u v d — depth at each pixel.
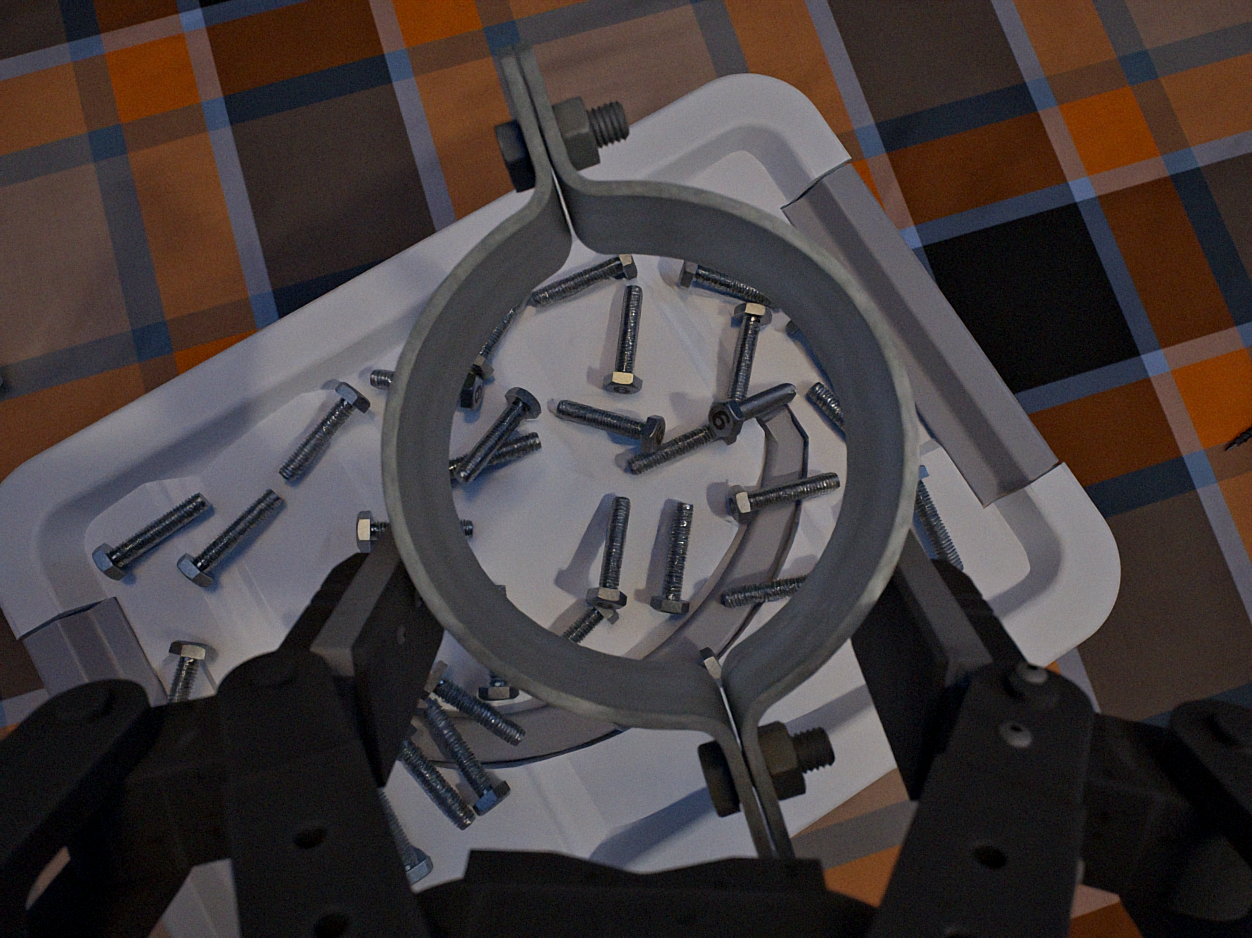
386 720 0.109
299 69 0.411
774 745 0.122
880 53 0.419
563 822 0.229
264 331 0.240
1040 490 0.237
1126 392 0.393
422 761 0.225
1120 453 0.388
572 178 0.112
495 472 0.244
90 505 0.236
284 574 0.240
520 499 0.244
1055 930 0.058
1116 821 0.085
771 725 0.127
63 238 0.395
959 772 0.072
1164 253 0.404
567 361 0.252
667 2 0.421
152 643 0.235
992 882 0.062
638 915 0.066
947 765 0.073
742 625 0.248
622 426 0.237
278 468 0.243
